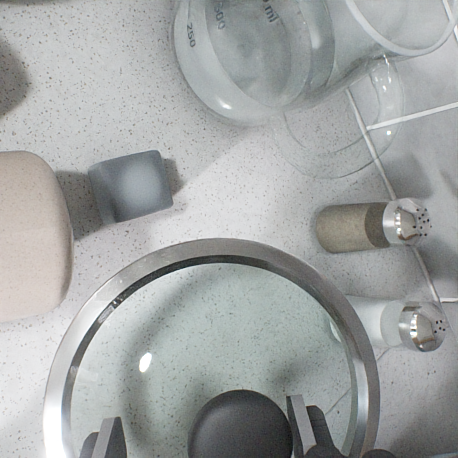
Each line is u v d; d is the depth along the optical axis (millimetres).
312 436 216
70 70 341
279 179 423
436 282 501
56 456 259
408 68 415
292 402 239
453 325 511
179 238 374
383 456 197
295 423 225
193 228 380
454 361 520
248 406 224
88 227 341
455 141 418
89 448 232
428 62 402
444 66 394
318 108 449
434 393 502
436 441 499
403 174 468
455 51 383
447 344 516
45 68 333
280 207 421
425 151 441
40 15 334
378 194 479
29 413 316
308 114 442
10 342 313
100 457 218
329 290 283
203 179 387
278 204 421
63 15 341
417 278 499
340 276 450
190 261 270
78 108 342
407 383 484
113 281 265
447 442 507
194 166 384
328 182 449
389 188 482
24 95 326
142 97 366
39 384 320
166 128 374
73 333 261
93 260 341
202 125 389
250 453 223
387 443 466
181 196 377
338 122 459
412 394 486
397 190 481
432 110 420
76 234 337
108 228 348
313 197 440
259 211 411
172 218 372
